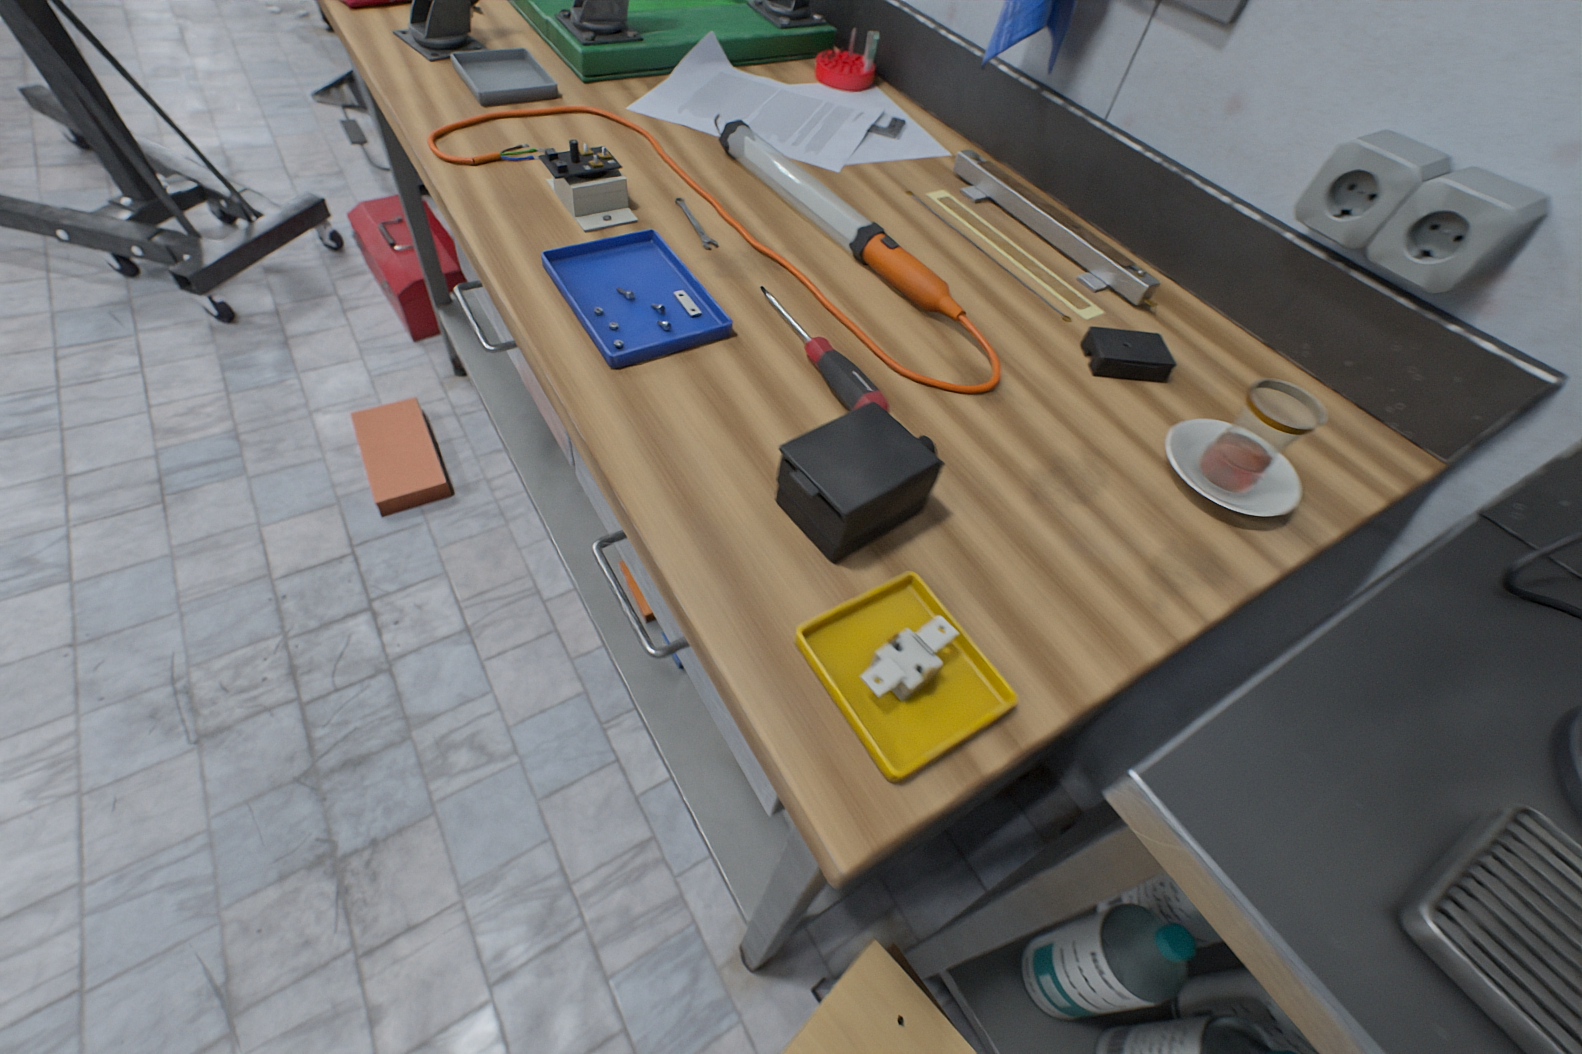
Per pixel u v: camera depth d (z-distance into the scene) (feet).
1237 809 1.493
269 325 6.189
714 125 3.039
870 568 1.687
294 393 5.735
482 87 2.987
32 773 3.850
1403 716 1.685
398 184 4.769
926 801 1.360
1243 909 1.380
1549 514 2.035
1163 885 2.848
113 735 4.001
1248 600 1.799
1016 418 2.087
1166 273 2.687
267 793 3.899
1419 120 2.031
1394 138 2.039
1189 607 1.728
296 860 3.720
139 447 5.227
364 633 4.536
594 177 2.430
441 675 4.426
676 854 3.951
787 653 1.522
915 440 1.676
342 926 3.567
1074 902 2.085
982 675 1.530
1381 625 1.849
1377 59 2.062
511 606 4.783
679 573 1.615
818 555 1.693
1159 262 2.695
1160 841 1.501
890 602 1.623
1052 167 2.937
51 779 3.840
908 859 4.082
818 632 1.551
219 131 8.012
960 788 1.384
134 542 4.747
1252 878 1.409
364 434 5.346
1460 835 1.521
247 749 4.027
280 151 7.926
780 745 1.395
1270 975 1.381
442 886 3.721
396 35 3.204
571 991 3.510
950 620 1.567
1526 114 1.874
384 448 5.285
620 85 3.186
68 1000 3.311
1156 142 2.628
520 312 2.120
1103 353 2.210
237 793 3.884
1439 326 2.081
